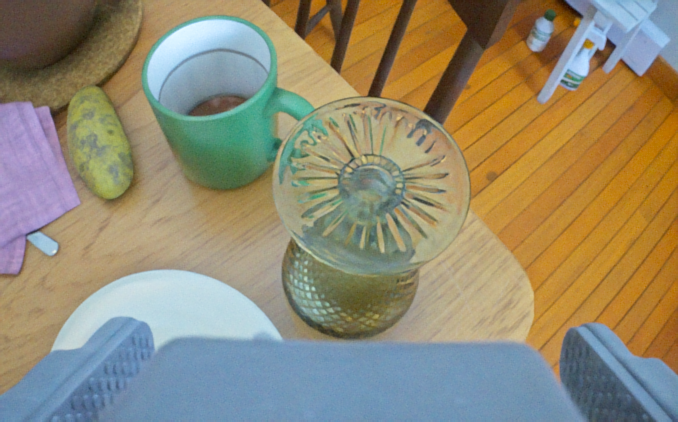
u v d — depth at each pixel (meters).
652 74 1.425
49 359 0.104
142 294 0.335
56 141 0.393
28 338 0.330
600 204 1.254
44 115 0.387
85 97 0.375
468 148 1.292
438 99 0.471
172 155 0.395
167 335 0.333
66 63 0.415
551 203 1.246
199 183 0.377
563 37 1.479
